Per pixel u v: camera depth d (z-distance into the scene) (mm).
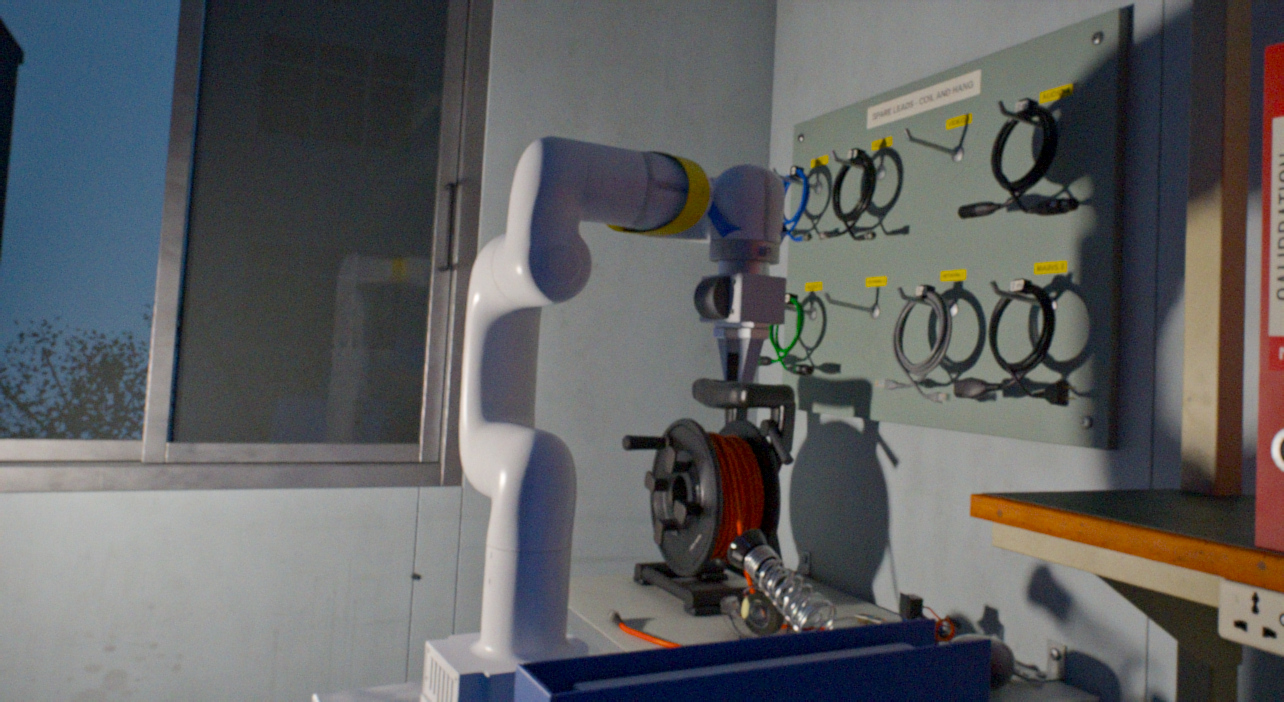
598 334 1723
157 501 1412
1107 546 679
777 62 1888
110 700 1380
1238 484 893
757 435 1473
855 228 1584
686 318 1802
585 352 1712
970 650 590
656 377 1771
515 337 1023
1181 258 1063
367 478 1547
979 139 1337
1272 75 617
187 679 1423
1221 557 603
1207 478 887
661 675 535
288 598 1487
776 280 1037
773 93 1893
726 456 1429
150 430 1437
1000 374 1270
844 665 544
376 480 1553
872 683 553
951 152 1365
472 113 1637
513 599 891
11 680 1329
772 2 1904
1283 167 606
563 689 516
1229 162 899
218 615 1444
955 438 1364
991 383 1195
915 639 633
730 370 1067
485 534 1624
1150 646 1063
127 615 1392
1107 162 1139
